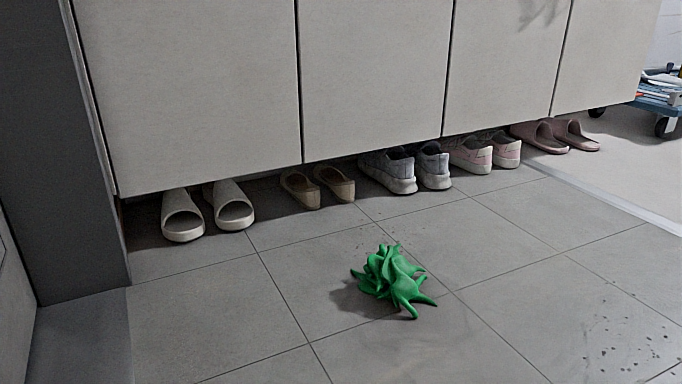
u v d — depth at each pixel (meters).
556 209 1.180
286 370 0.720
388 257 0.867
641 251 1.006
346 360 0.737
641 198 1.230
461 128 1.243
